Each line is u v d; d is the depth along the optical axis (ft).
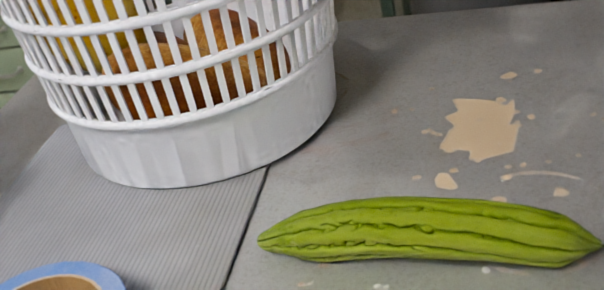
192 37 1.510
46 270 1.445
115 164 1.762
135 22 1.465
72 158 1.984
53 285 1.433
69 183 1.875
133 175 1.757
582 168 1.553
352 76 2.111
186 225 1.626
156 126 1.620
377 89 2.018
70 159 1.982
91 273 1.411
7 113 2.355
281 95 1.704
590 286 1.266
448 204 1.336
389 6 5.770
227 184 1.734
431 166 1.666
